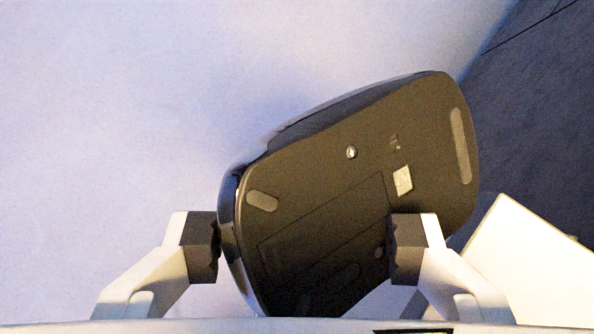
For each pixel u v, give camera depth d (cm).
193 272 15.9
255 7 122.4
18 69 117.7
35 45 118.1
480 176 69.8
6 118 117.0
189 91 120.4
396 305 45.2
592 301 32.6
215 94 120.8
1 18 117.9
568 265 32.6
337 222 15.9
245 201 14.0
